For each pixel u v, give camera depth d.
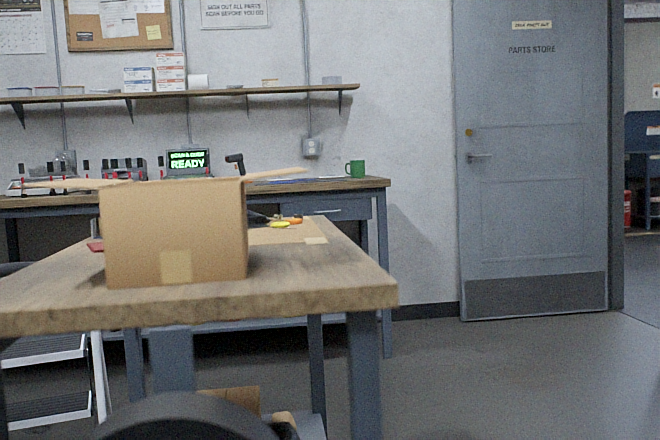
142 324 0.897
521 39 3.601
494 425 2.356
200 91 3.386
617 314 3.763
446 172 3.797
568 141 3.691
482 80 3.601
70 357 1.988
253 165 3.672
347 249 1.271
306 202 3.058
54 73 3.506
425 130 3.757
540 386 2.710
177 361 0.896
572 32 3.627
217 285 0.975
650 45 7.533
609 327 3.510
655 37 7.529
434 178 3.793
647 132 7.557
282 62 3.630
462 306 3.727
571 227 3.748
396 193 3.778
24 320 0.879
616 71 3.736
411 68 3.711
